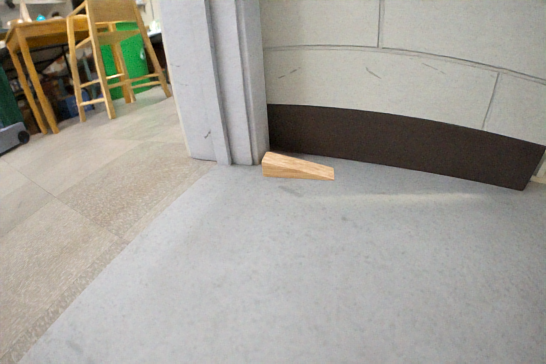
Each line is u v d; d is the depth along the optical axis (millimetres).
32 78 779
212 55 291
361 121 347
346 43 286
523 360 92
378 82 302
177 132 617
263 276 206
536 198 252
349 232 247
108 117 1082
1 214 313
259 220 276
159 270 214
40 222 287
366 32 265
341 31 278
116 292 187
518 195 265
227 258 227
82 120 1128
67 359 121
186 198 326
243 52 287
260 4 291
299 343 149
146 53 3145
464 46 215
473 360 108
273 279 203
